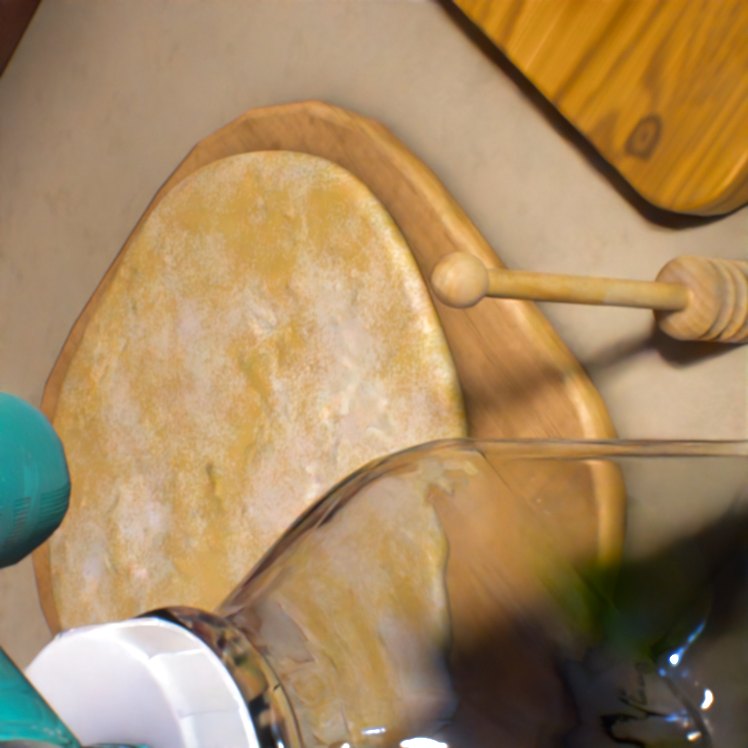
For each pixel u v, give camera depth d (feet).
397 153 2.023
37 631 2.442
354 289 2.015
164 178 2.312
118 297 2.262
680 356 1.825
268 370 2.098
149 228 2.228
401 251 1.980
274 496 2.084
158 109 2.323
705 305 1.703
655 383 1.842
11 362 2.495
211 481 2.152
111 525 2.258
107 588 2.260
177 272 2.200
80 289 2.408
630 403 1.860
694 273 1.711
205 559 2.153
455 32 2.020
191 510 2.172
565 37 1.848
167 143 2.310
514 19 1.889
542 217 1.937
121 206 2.362
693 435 1.812
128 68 2.361
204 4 2.275
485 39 1.993
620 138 1.802
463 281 1.516
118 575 2.247
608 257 1.883
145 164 2.335
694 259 1.715
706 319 1.704
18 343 2.486
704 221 1.812
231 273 2.140
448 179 2.020
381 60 2.087
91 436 2.288
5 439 0.597
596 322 1.890
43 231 2.460
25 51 2.496
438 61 2.034
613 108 1.808
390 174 2.022
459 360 1.953
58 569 2.318
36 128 2.476
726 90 1.728
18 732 0.423
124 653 1.130
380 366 1.989
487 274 1.531
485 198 1.986
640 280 1.681
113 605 2.252
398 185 2.015
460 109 2.012
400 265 1.974
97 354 2.283
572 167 1.915
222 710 1.112
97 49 2.401
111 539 2.257
